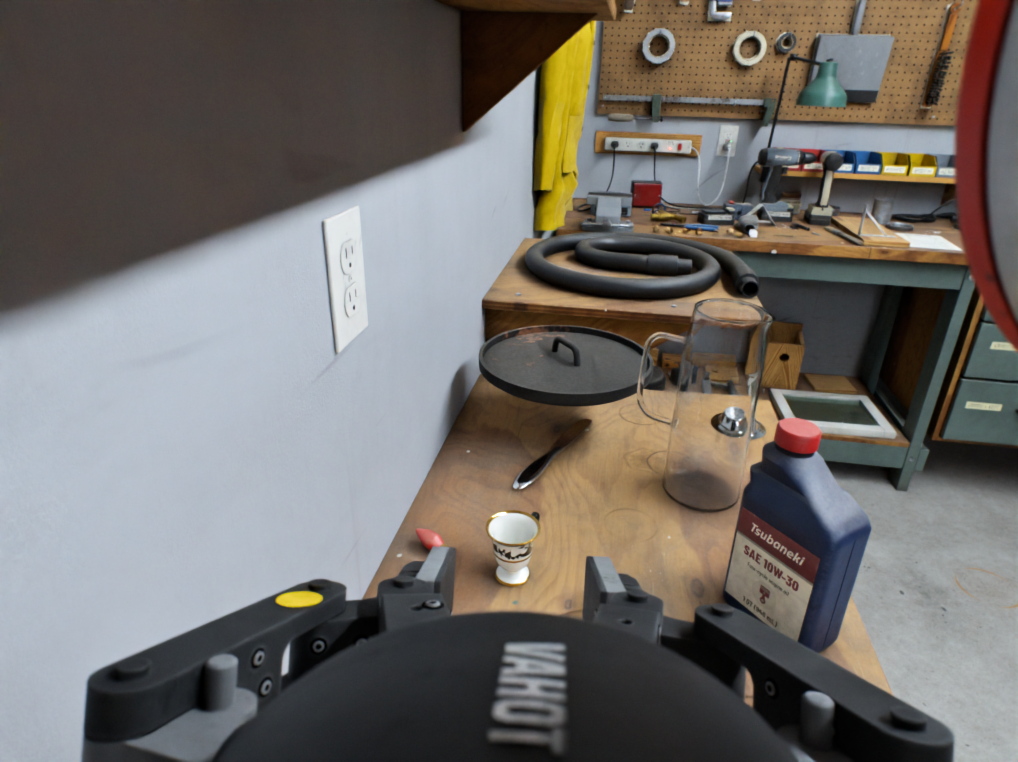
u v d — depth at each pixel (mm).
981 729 1523
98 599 317
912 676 1653
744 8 2361
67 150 276
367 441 659
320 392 540
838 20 2330
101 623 320
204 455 390
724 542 782
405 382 766
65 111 273
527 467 906
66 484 291
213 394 394
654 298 1178
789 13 2345
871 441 2351
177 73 338
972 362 2152
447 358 954
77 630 305
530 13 842
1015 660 1709
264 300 441
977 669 1679
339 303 551
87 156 286
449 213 892
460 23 861
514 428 1020
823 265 2127
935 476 2504
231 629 121
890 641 1755
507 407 1084
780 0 2333
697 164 2626
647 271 1321
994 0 51
